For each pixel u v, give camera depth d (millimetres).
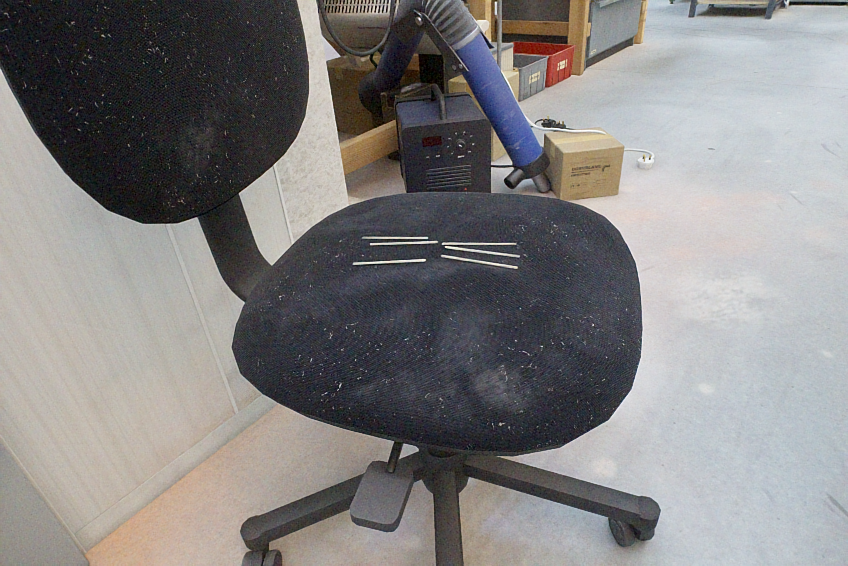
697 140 2152
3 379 694
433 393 458
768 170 1867
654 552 792
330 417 479
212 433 988
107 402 814
